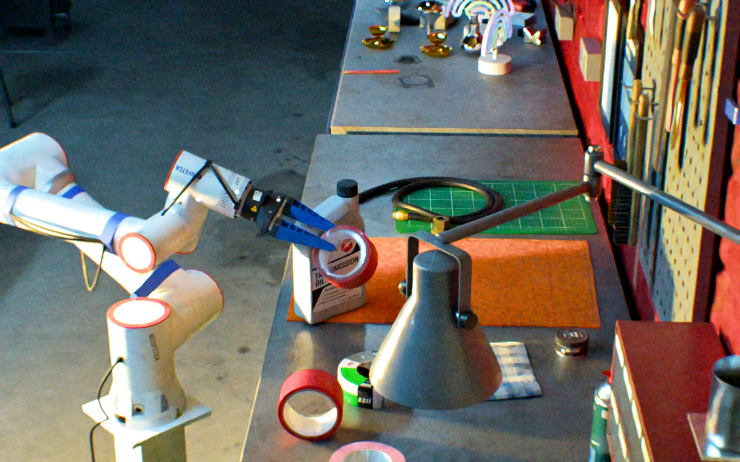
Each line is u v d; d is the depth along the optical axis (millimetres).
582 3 3649
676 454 1584
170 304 2479
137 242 2310
